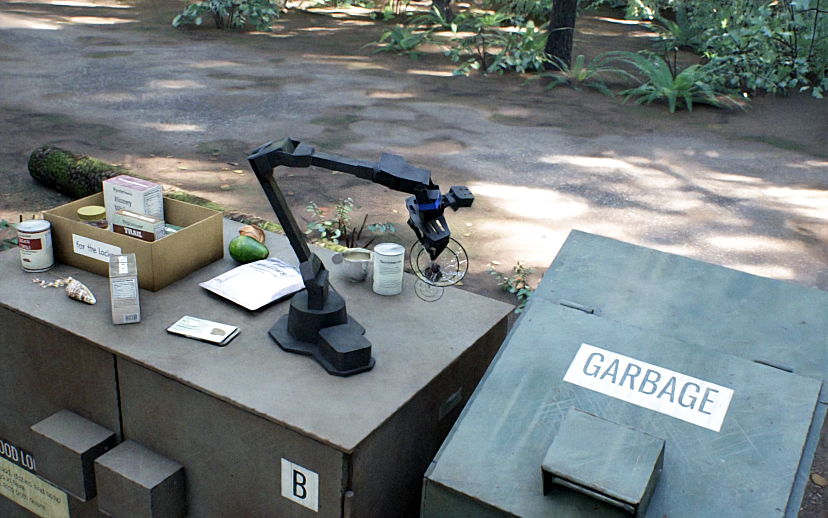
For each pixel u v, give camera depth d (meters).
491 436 1.588
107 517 2.059
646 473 1.382
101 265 2.130
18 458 2.184
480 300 2.164
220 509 1.819
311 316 1.859
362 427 1.618
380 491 1.744
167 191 4.860
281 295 2.065
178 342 1.866
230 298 2.037
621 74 9.992
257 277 2.080
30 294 2.026
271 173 1.798
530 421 1.599
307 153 1.748
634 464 1.396
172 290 2.097
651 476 1.388
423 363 1.852
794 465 1.459
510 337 1.782
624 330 1.721
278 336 1.901
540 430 1.582
